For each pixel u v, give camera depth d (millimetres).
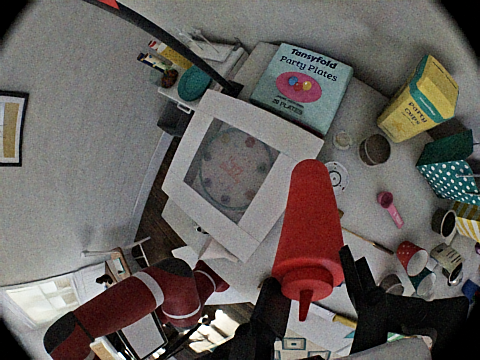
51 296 933
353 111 341
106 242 1570
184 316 389
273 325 74
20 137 390
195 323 413
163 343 374
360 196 340
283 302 95
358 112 334
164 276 369
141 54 724
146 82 1030
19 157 424
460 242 138
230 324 1352
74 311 143
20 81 237
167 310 386
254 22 374
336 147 367
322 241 95
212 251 435
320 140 273
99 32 502
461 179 104
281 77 383
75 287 1413
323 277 82
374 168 323
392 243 289
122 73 833
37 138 527
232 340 69
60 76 479
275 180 311
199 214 388
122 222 1663
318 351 917
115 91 878
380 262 301
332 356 834
